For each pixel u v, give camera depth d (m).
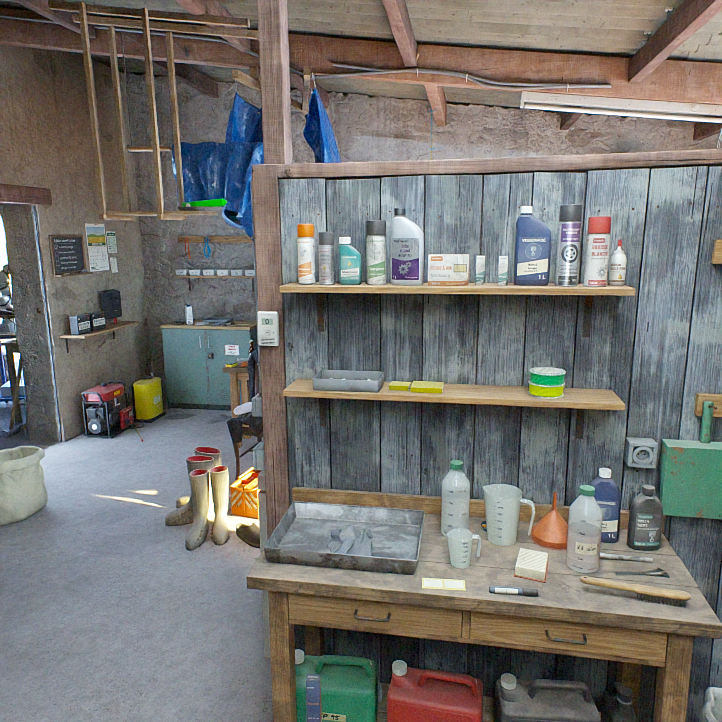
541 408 2.003
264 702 2.411
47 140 5.101
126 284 6.306
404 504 2.133
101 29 4.295
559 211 1.869
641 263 1.867
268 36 2.019
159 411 6.080
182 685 2.507
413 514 2.035
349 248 1.887
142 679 2.545
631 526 1.878
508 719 1.895
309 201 1.997
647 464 1.932
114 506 4.132
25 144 4.854
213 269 6.476
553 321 1.939
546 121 5.614
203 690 2.478
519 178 1.868
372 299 2.026
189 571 3.332
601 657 1.656
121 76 6.143
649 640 1.618
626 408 1.956
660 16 3.107
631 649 1.632
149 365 6.151
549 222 1.880
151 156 6.347
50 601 3.088
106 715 2.364
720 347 1.870
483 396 1.877
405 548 1.890
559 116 5.584
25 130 4.858
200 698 2.437
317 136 4.133
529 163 1.853
